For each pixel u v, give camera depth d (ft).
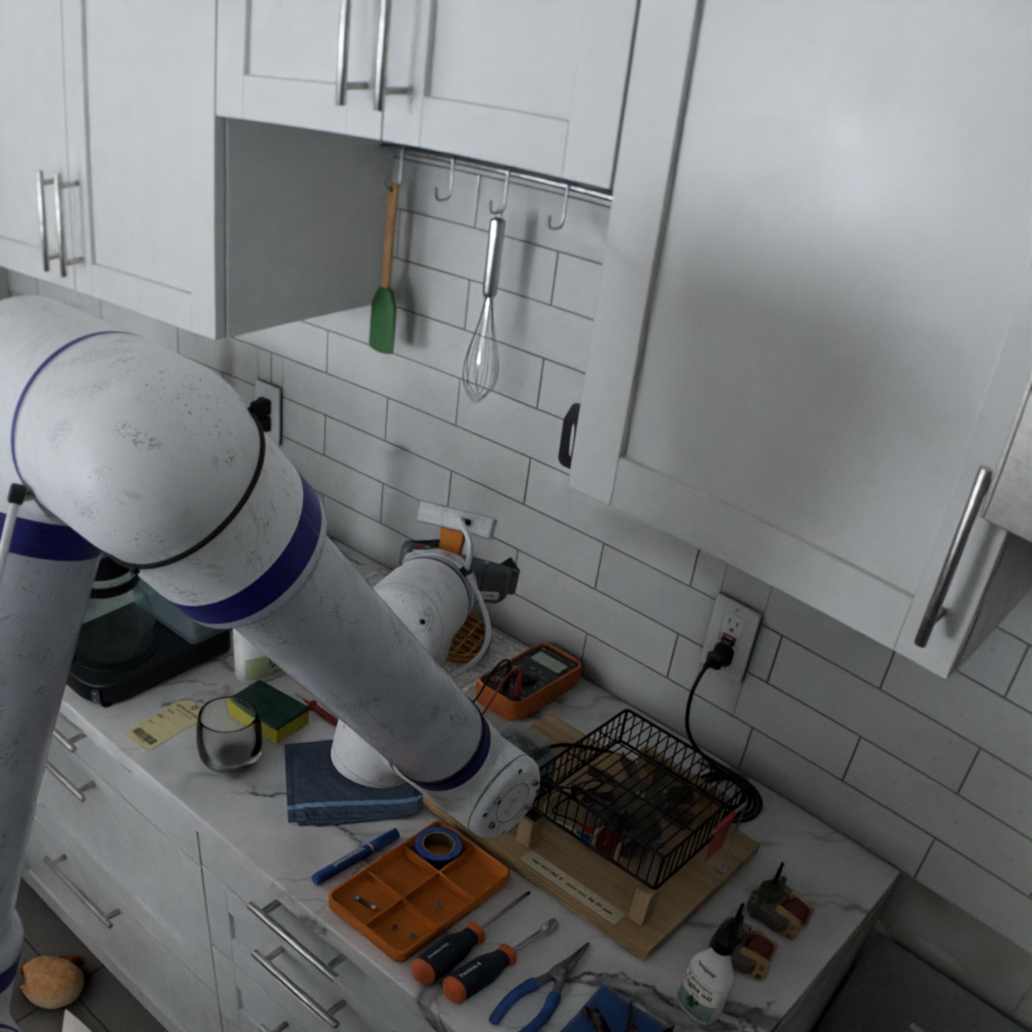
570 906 4.274
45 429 1.951
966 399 2.503
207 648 5.225
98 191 4.566
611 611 5.127
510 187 4.237
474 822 3.576
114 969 7.054
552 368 4.624
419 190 4.567
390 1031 4.531
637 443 3.327
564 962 4.053
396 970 4.005
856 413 2.751
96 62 4.089
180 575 2.139
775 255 2.660
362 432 5.699
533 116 2.881
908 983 4.818
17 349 2.070
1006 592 3.038
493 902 4.298
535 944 4.157
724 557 3.287
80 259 4.869
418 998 3.919
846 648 4.303
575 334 4.439
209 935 5.475
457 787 3.429
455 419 5.190
